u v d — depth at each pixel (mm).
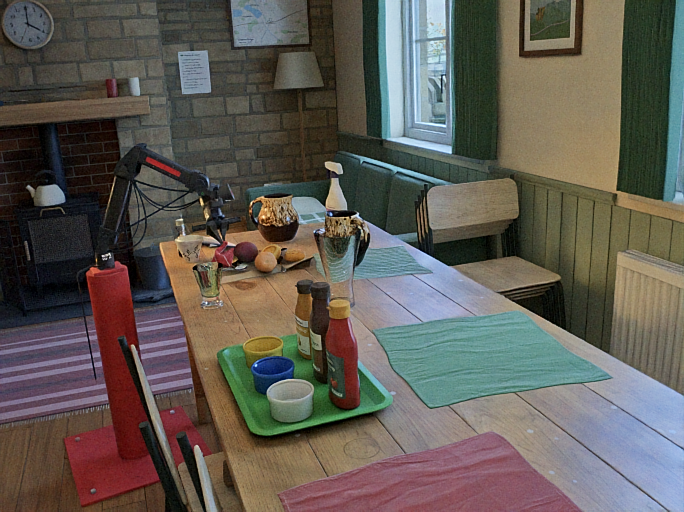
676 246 2079
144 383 1274
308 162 5126
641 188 2071
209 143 4826
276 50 4819
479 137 2995
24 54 3906
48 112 3897
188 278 2053
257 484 1006
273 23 4745
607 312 2443
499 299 1740
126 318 2248
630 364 2228
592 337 2547
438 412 1191
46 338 3573
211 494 988
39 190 4074
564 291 2679
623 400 1194
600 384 1258
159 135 4307
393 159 4174
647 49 1955
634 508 902
